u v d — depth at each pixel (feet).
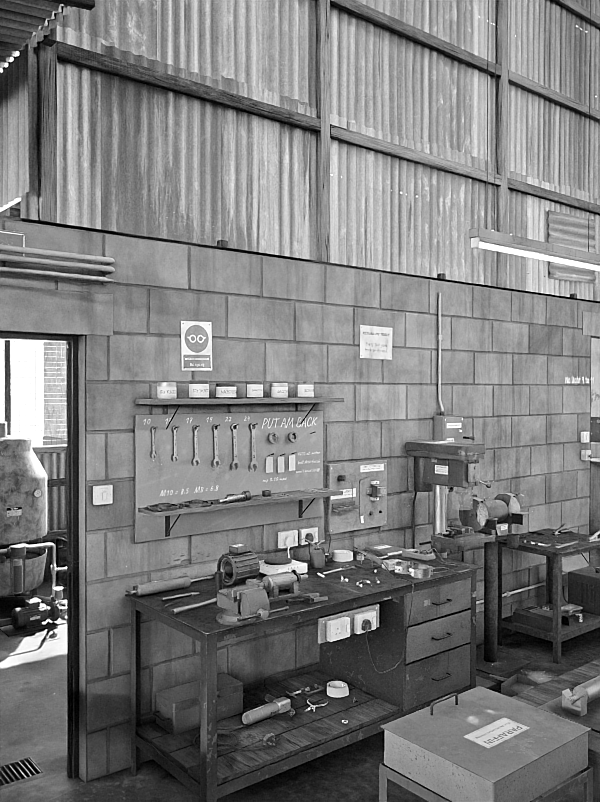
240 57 13.393
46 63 10.955
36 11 9.761
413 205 16.287
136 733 11.768
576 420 20.113
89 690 11.419
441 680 12.981
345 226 14.997
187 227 12.734
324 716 12.083
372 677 12.998
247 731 11.551
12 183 11.238
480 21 17.745
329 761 12.073
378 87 15.601
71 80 11.389
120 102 11.932
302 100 14.331
